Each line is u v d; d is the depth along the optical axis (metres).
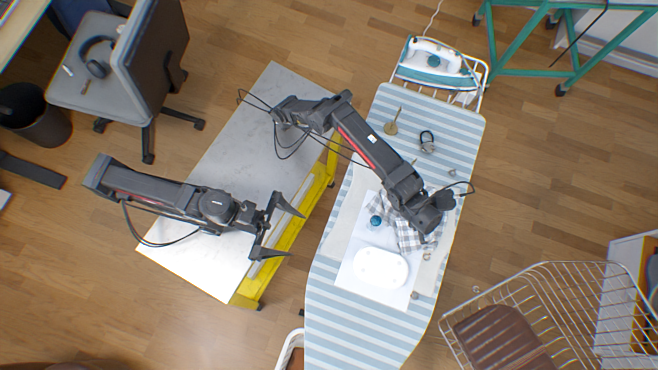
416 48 1.313
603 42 2.445
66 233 2.070
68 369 1.515
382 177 0.944
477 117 1.372
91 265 2.033
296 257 2.101
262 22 2.487
